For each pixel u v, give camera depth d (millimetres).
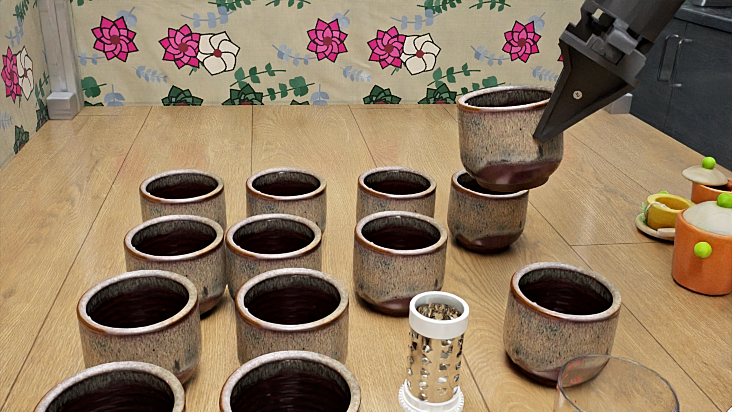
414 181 741
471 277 674
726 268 635
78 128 1061
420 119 1167
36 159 932
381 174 741
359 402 393
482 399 508
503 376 533
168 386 405
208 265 562
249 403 428
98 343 456
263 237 625
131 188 851
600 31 551
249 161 952
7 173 882
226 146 1007
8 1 936
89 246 707
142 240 597
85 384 408
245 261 556
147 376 415
